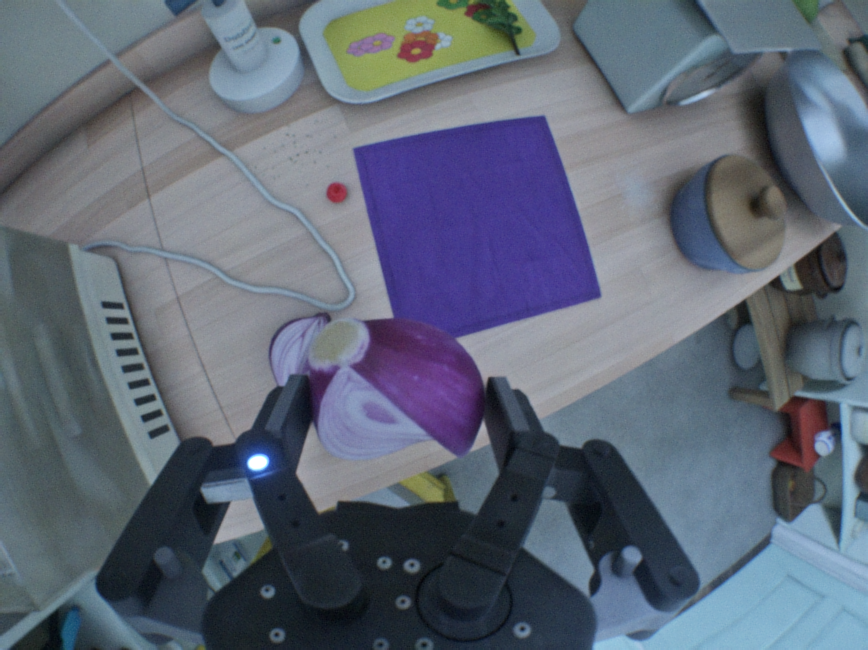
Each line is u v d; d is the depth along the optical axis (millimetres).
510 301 380
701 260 369
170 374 359
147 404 317
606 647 951
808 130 412
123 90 352
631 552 73
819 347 892
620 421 1288
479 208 380
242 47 296
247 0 328
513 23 387
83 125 357
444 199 379
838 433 1003
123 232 359
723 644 989
